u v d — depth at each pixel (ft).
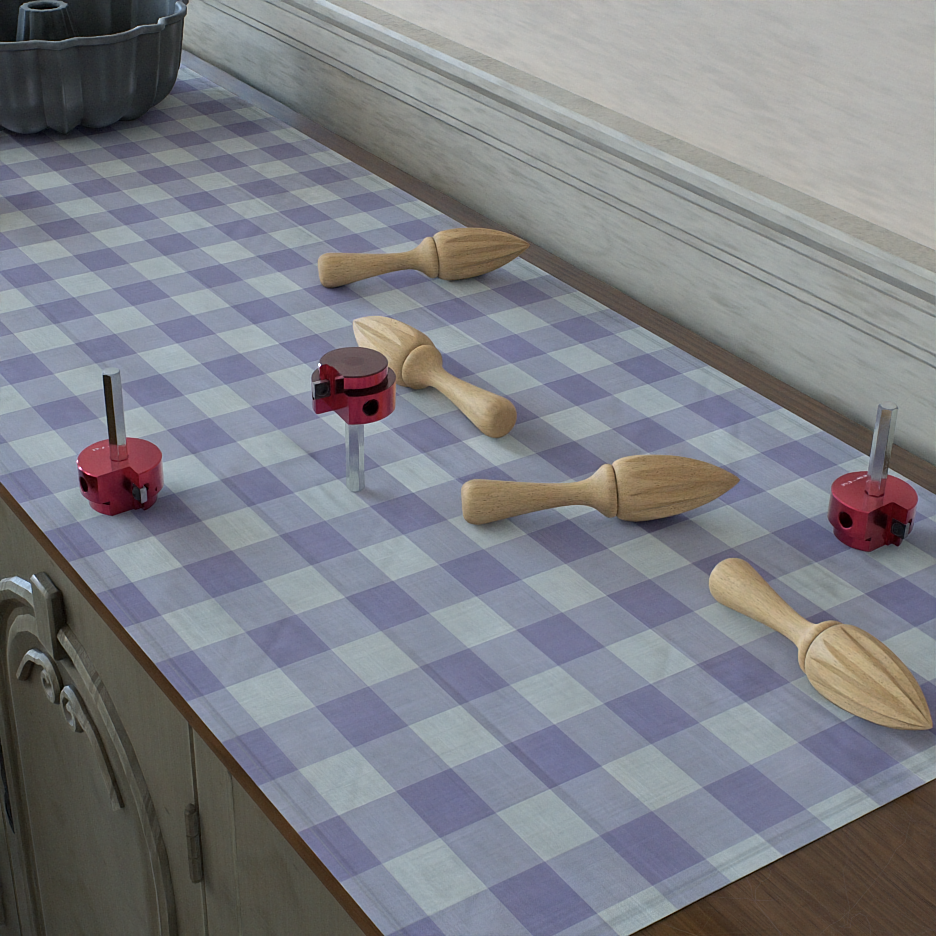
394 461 3.357
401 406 3.562
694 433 3.485
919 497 3.277
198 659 2.770
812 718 2.669
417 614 2.896
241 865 3.043
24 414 3.496
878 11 3.307
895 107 3.336
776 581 3.009
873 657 2.619
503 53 4.404
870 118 3.399
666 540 3.121
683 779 2.534
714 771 2.551
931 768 2.568
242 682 2.719
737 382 3.694
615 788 2.513
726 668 2.779
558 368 3.735
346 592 2.950
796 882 2.352
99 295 4.025
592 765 2.558
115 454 3.138
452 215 4.534
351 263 4.048
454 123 4.628
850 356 3.628
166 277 4.126
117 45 4.820
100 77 4.847
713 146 3.816
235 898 3.122
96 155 4.880
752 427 3.513
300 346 3.805
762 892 2.334
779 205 3.555
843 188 3.513
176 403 3.553
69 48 4.761
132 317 3.921
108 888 3.866
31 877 4.486
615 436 3.467
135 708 3.329
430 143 4.822
